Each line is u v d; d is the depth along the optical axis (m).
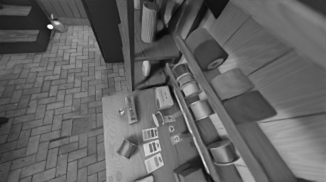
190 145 0.734
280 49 0.259
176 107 0.864
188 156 0.695
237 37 0.347
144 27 0.592
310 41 0.095
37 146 1.207
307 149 0.246
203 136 0.472
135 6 0.853
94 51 2.105
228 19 0.364
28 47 1.711
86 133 1.369
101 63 1.990
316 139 0.231
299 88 0.241
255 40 0.303
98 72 1.874
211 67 0.385
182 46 0.452
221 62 0.373
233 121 0.295
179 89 0.554
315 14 0.101
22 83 1.521
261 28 0.286
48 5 1.963
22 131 1.248
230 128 0.299
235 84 0.284
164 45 0.695
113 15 1.286
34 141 1.224
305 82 0.232
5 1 1.584
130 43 0.478
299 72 0.237
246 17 0.314
